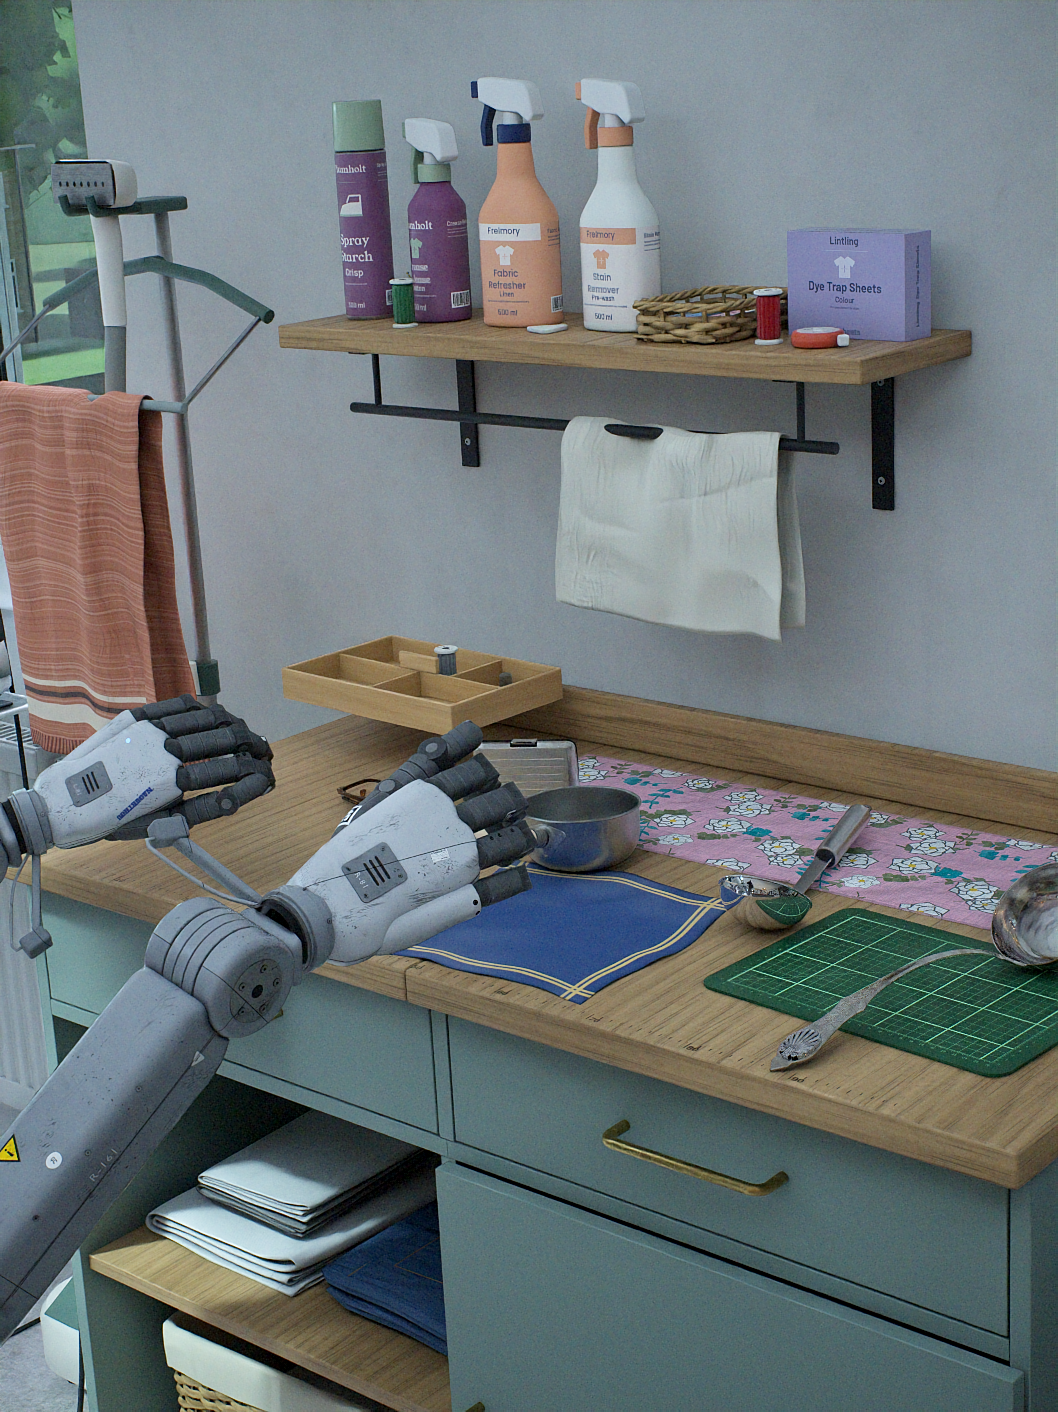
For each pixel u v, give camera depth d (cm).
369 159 249.7
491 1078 202.9
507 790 177.1
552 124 247.7
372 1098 214.2
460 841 170.5
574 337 231.2
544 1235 200.5
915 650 234.4
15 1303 154.0
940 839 224.9
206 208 286.0
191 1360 255.6
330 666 267.9
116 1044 157.4
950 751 234.7
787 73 227.3
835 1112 173.0
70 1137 154.4
